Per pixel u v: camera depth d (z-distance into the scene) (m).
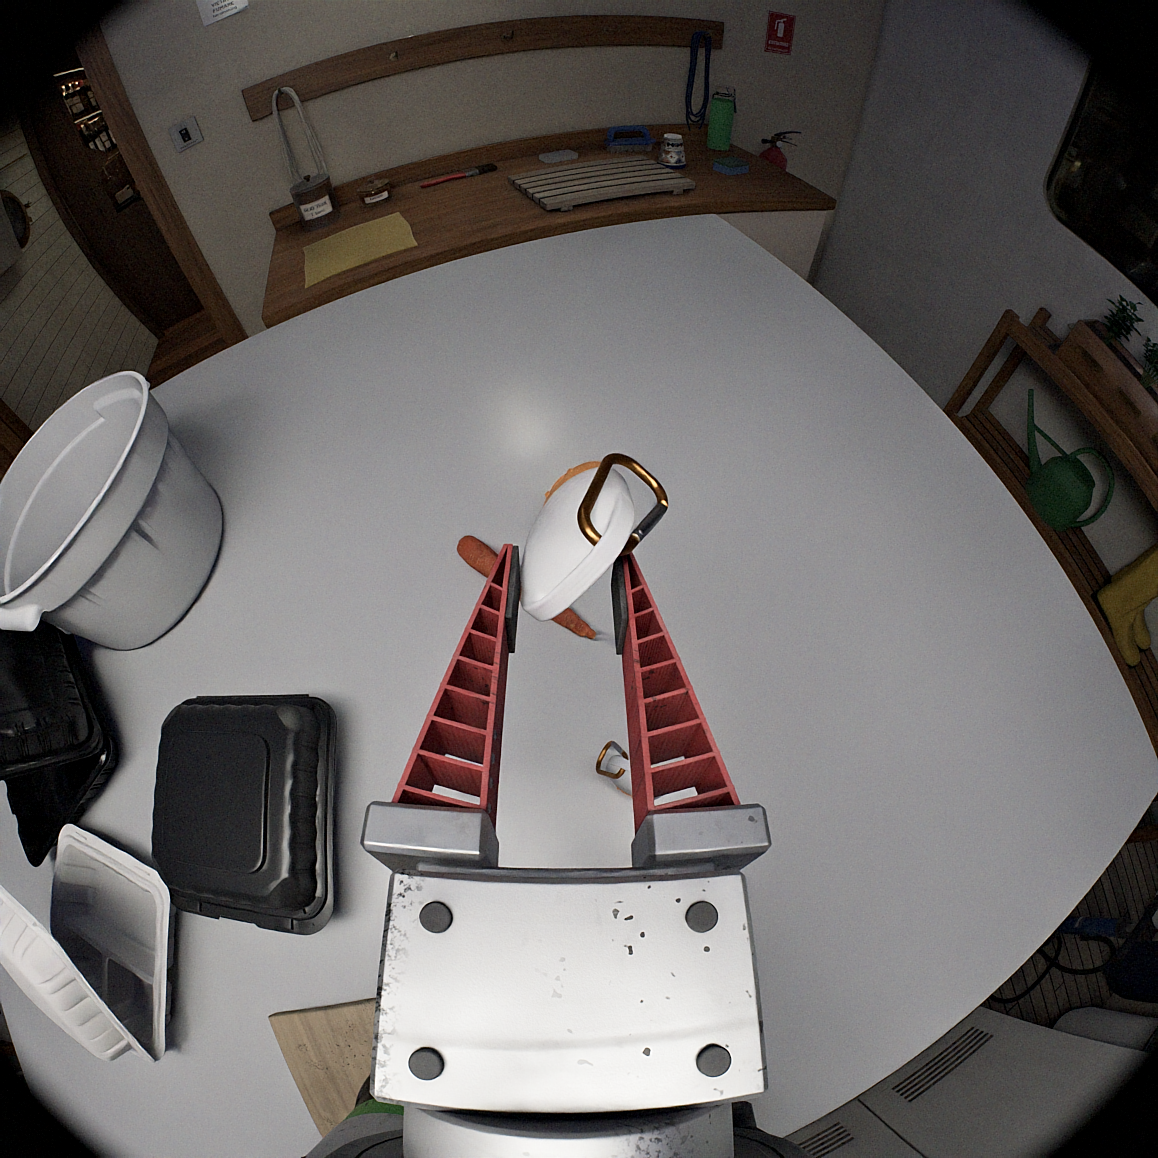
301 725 0.371
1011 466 1.290
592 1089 0.057
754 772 0.407
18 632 0.349
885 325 1.740
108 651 0.477
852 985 0.312
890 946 0.323
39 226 1.223
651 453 0.566
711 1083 0.057
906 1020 0.286
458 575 0.504
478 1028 0.064
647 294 0.721
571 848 0.386
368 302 0.757
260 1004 0.312
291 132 0.855
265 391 0.666
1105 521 1.082
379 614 0.488
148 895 0.349
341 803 0.404
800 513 0.524
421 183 1.108
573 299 0.719
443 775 0.122
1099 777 0.358
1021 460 1.305
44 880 0.337
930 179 1.156
